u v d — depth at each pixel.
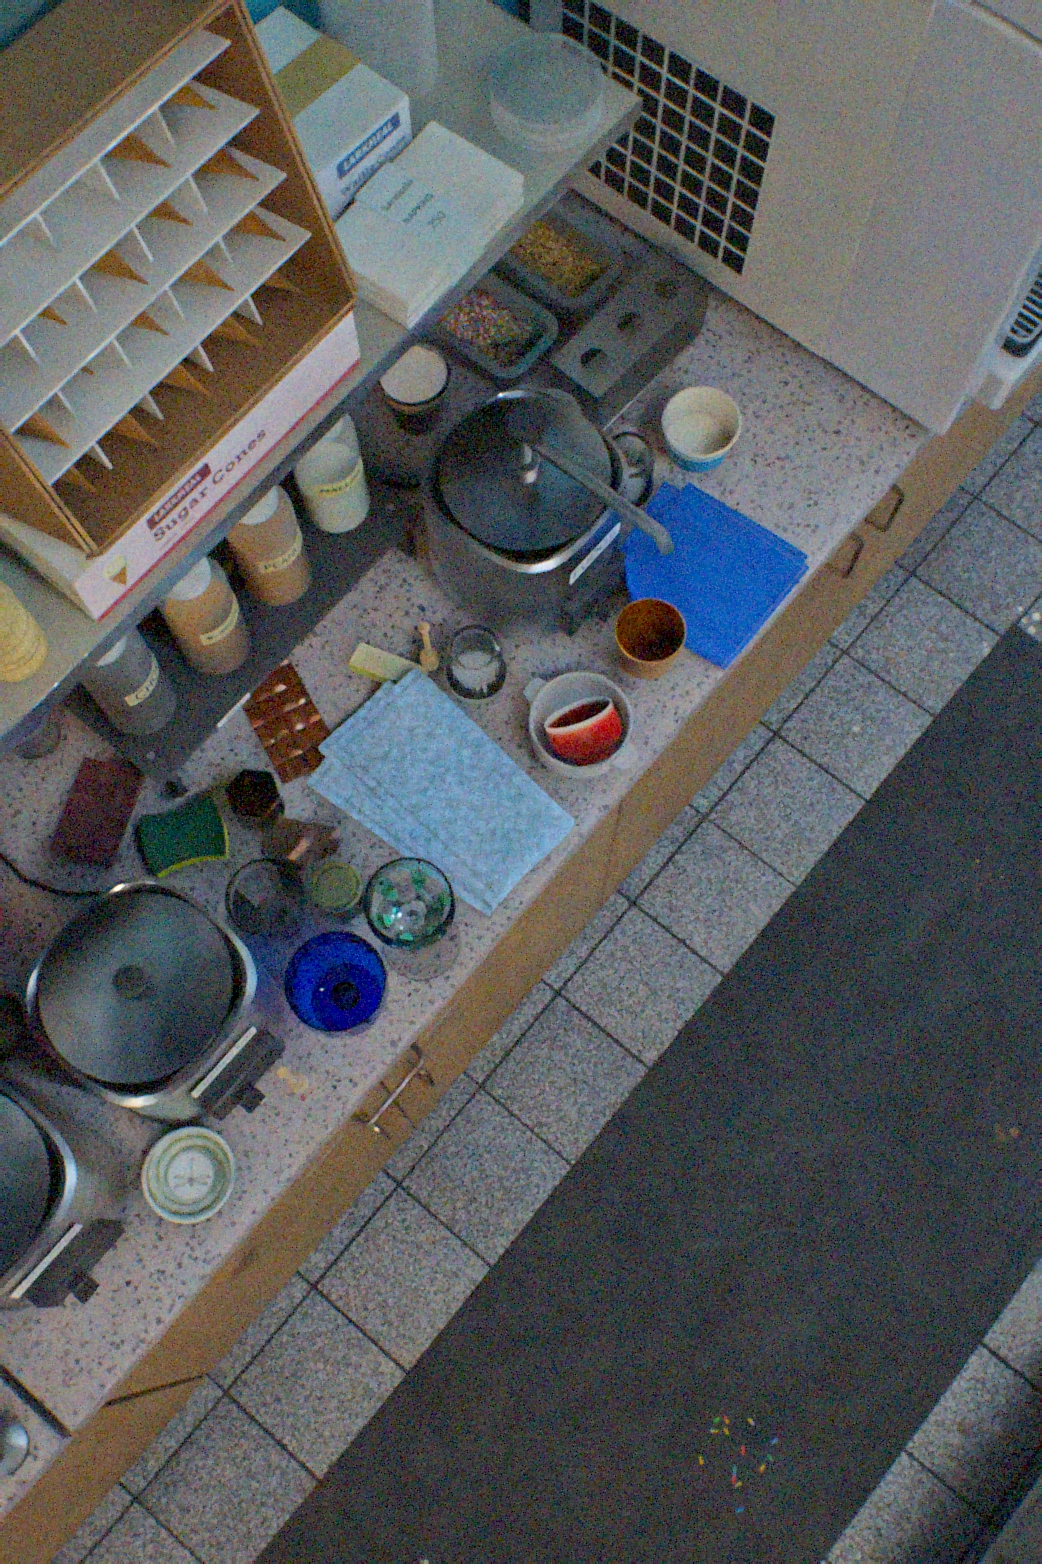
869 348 1.769
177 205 1.128
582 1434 2.347
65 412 1.133
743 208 1.726
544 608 1.670
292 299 1.223
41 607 1.287
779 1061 2.518
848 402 1.864
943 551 2.805
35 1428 1.515
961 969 2.562
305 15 1.448
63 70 0.965
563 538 1.575
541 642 1.771
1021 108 1.349
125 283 1.100
